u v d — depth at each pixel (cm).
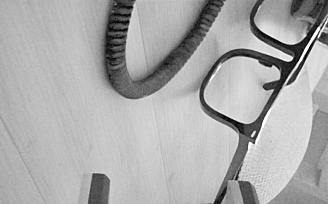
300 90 71.6
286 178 73.0
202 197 60.7
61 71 30.0
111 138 37.7
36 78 28.4
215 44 46.8
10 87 26.9
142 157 43.2
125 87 34.4
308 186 270.8
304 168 272.7
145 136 42.2
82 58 31.1
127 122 38.8
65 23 28.6
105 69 33.6
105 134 36.8
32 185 31.9
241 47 52.5
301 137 72.0
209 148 56.2
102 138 36.7
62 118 31.8
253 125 45.5
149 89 37.2
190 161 52.9
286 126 69.5
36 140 30.5
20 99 27.9
